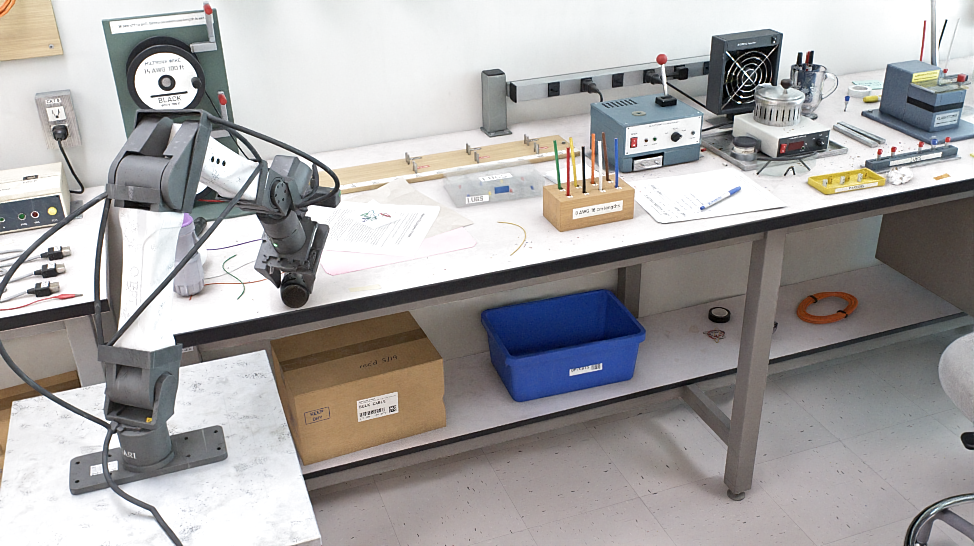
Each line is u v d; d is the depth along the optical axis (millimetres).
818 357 2629
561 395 2432
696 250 1963
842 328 2679
